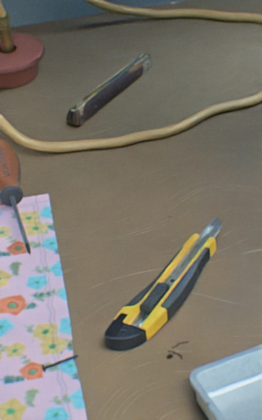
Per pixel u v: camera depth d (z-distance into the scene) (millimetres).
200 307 796
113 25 1131
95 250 855
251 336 769
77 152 960
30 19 1185
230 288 809
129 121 991
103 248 856
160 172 927
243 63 1052
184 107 1001
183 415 719
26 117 1010
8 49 1048
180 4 1154
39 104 1026
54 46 1108
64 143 956
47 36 1125
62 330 788
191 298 804
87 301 811
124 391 739
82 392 742
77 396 738
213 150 946
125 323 772
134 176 926
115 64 1070
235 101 987
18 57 1041
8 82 1047
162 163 937
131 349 769
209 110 981
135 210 890
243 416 712
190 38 1097
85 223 882
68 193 915
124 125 987
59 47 1105
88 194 912
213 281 817
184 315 791
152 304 781
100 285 823
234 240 851
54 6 1181
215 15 1117
